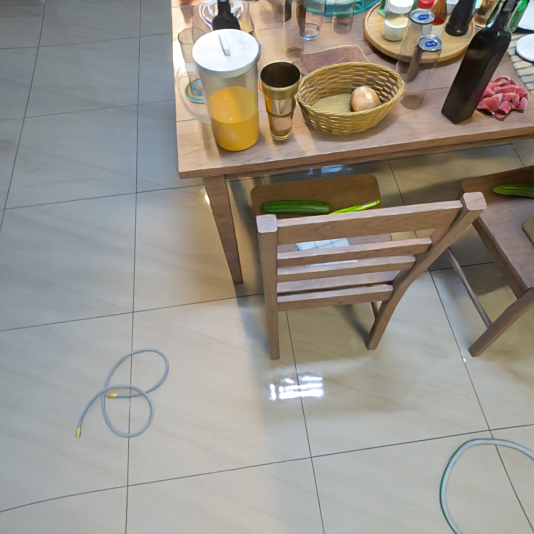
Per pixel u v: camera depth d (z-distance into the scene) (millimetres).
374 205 1251
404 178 1868
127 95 2208
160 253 1720
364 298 1146
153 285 1647
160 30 2483
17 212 1851
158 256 1713
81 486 1310
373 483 1285
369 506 1256
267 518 1250
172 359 1497
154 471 1323
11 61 2377
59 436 1384
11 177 1954
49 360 1513
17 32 2505
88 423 1401
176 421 1394
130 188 1896
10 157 2016
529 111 1003
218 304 1596
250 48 804
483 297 1574
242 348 1507
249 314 1571
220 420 1390
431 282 1611
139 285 1650
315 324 1542
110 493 1297
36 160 2001
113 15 2575
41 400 1444
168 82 2249
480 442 1315
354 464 1312
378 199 1261
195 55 801
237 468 1319
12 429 1401
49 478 1325
